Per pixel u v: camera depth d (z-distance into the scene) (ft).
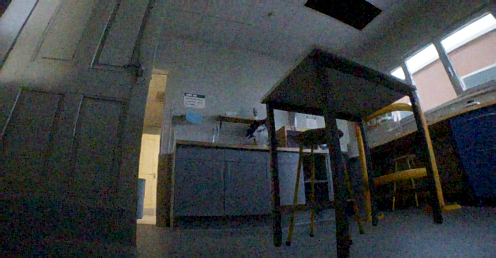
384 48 10.521
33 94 3.283
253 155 8.254
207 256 3.072
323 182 9.376
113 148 3.695
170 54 10.603
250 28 10.675
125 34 4.456
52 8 3.844
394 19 9.221
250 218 7.654
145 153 18.067
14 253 2.154
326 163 9.387
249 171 7.996
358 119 5.547
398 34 9.522
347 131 13.059
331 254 2.668
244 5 9.253
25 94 3.218
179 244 4.084
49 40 3.654
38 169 2.980
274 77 12.357
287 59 13.136
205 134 9.878
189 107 10.059
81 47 3.919
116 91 4.003
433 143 7.673
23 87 3.202
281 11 9.578
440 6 7.395
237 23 10.329
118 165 3.632
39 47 3.526
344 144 12.620
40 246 2.438
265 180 8.092
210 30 10.719
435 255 1.738
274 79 12.307
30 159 2.963
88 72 3.853
